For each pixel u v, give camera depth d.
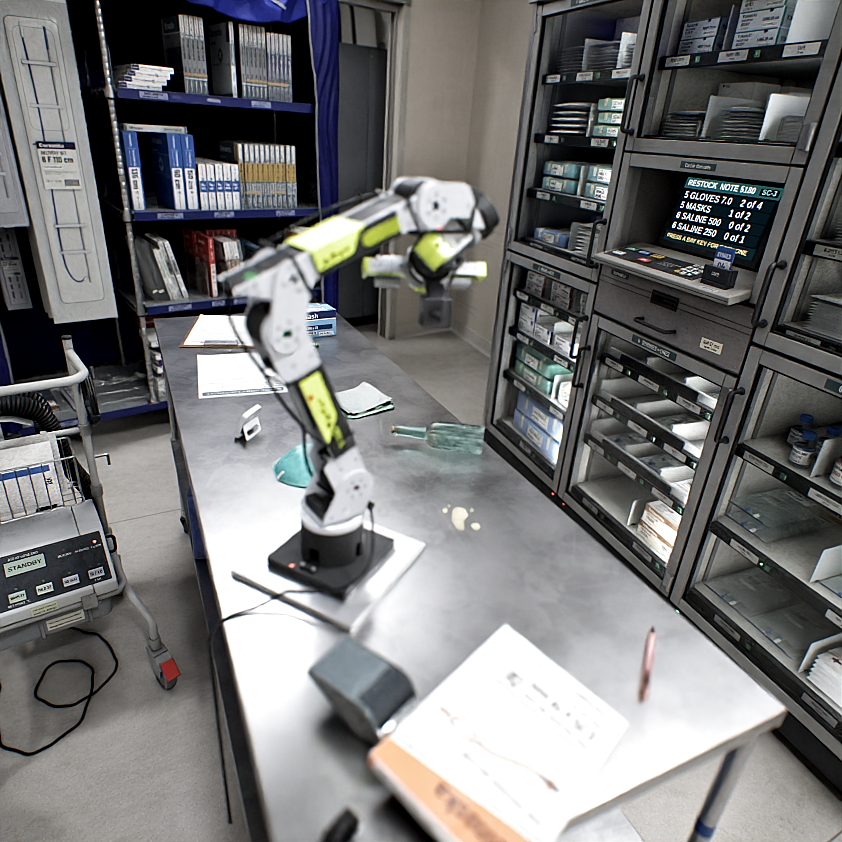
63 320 2.628
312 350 0.728
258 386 1.514
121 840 1.343
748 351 1.609
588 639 0.815
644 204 2.033
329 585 0.843
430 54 3.934
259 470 1.155
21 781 1.446
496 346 2.842
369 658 0.700
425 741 0.618
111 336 3.303
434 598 0.869
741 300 1.566
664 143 1.780
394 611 0.840
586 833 1.010
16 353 3.057
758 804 1.507
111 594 1.630
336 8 2.717
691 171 1.701
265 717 0.679
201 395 1.445
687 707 0.726
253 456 1.202
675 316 1.812
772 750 1.646
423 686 0.730
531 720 0.661
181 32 2.450
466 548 0.978
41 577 1.553
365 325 4.927
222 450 1.216
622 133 1.932
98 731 1.574
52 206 2.443
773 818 1.478
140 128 2.557
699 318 1.731
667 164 1.778
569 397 2.352
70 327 3.161
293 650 0.767
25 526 1.650
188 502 1.489
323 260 0.683
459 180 4.462
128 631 1.883
